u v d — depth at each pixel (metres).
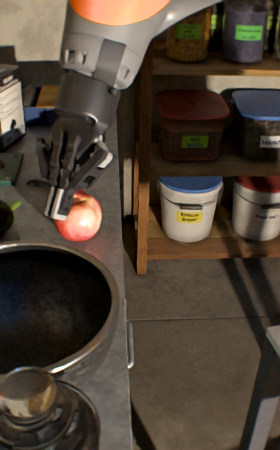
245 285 2.171
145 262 2.183
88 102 0.612
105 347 0.586
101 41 0.595
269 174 1.984
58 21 2.008
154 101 2.215
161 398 1.682
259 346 1.882
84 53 0.599
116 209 1.037
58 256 0.725
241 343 1.894
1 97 1.180
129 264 2.276
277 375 0.771
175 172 1.957
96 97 0.614
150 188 2.451
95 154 0.610
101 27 0.592
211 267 2.269
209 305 2.064
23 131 1.309
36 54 2.074
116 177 1.149
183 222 2.186
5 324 0.733
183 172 1.959
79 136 0.627
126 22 0.596
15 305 0.744
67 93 0.617
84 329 0.715
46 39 2.044
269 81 2.191
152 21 0.620
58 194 0.639
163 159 2.039
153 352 1.850
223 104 2.006
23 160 1.210
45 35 2.035
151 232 2.308
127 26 0.598
